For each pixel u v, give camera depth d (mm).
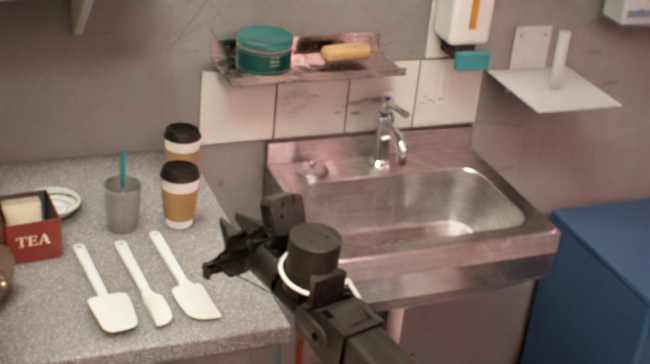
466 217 2205
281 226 1274
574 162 2434
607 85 2364
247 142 2086
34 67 1853
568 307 2404
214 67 1984
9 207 1661
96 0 1839
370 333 1195
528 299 2587
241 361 1573
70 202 1786
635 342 2179
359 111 2141
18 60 1836
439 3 2072
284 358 2381
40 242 1621
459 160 2210
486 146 2314
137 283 1596
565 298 2413
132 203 1709
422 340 2516
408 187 2151
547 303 2486
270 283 1291
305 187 2042
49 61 1858
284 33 1934
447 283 1934
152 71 1941
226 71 1913
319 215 1950
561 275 2421
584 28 2265
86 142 1957
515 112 2301
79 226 1741
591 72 2329
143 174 1922
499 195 2101
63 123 1923
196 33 1939
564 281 2411
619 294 2219
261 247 1316
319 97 2091
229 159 2089
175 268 1643
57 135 1929
